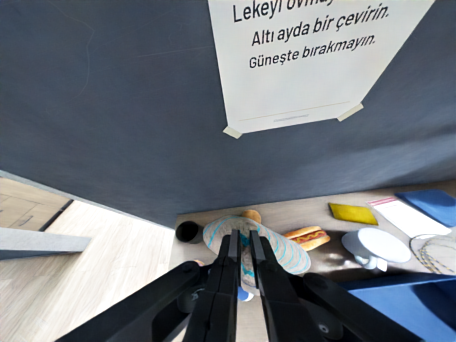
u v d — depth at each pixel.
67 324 0.899
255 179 0.363
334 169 0.353
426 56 0.151
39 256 1.326
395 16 0.120
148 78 0.146
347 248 0.365
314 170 0.349
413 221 0.398
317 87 0.168
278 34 0.124
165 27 0.115
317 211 0.476
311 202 0.508
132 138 0.212
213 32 0.119
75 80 0.142
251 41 0.126
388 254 0.286
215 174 0.324
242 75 0.149
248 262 0.095
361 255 0.331
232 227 0.129
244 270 0.095
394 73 0.163
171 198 0.422
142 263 1.128
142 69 0.139
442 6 0.119
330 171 0.361
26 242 0.979
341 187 0.466
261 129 0.217
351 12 0.116
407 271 0.321
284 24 0.119
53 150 0.219
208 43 0.126
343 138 0.254
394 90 0.181
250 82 0.156
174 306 0.059
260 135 0.230
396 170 0.390
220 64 0.139
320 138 0.249
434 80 0.174
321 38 0.129
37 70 0.132
